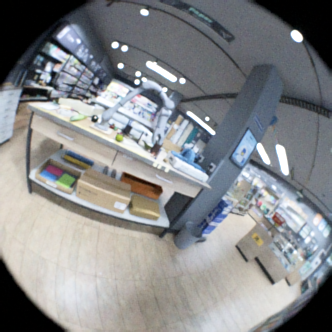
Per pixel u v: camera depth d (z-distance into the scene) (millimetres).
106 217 1161
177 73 2906
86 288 395
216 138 1383
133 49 2143
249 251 1675
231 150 1161
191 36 1096
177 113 8075
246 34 506
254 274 1305
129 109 2329
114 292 503
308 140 1264
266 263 1487
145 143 983
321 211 1926
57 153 1051
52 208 732
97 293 413
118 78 5688
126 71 4438
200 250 1494
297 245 2500
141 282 714
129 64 3431
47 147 1238
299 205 3344
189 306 603
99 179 978
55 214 717
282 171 4050
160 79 4018
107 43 1832
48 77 965
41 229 485
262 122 1113
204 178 1090
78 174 1051
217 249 1686
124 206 1020
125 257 877
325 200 1425
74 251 600
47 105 461
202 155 1500
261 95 927
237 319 383
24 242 242
